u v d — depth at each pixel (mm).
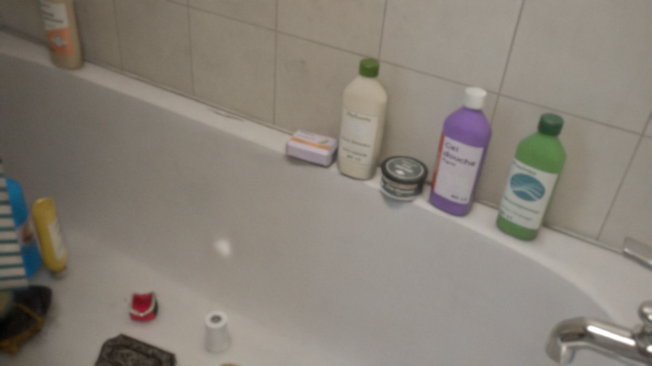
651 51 733
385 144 1004
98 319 1220
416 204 941
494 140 898
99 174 1342
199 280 1286
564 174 866
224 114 1136
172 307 1260
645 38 730
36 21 1339
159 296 1283
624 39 742
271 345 1190
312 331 1171
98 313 1234
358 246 1040
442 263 953
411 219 954
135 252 1359
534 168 808
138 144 1233
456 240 920
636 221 843
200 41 1111
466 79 875
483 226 898
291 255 1136
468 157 850
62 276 1304
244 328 1220
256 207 1133
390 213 973
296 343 1186
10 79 1333
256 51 1053
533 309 868
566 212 892
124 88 1199
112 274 1329
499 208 884
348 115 925
